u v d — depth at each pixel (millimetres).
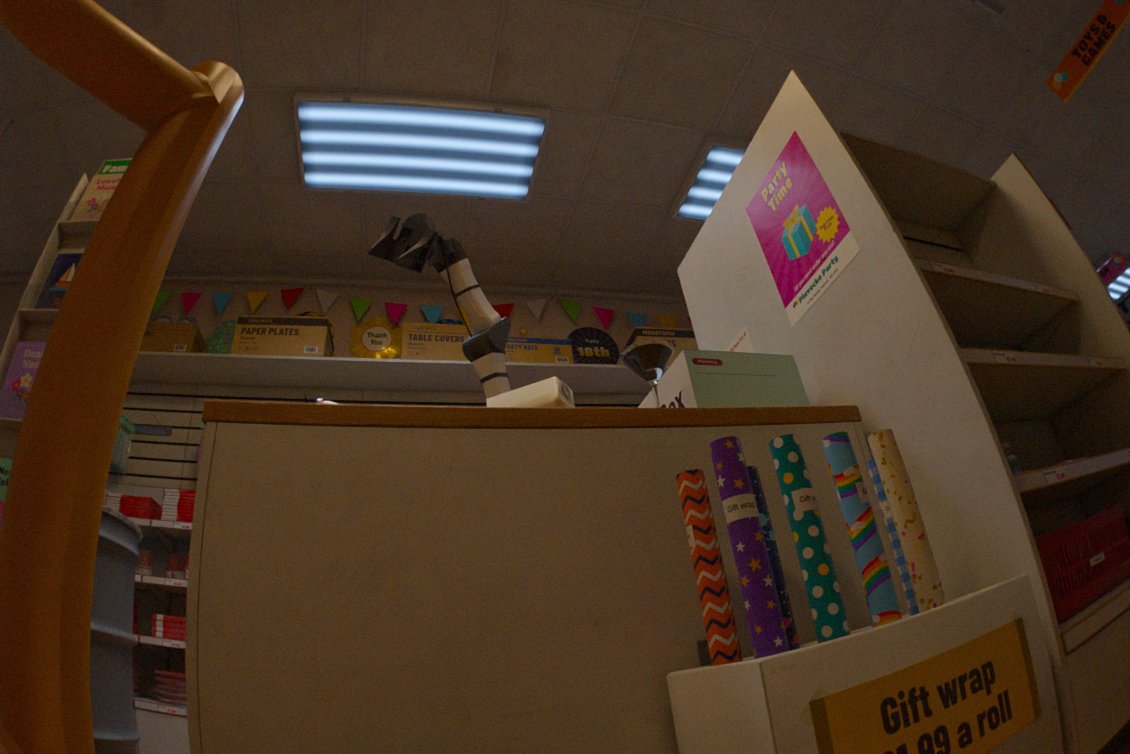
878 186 1743
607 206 3375
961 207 1867
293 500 750
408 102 2480
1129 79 2586
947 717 532
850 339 1198
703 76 2660
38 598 219
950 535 897
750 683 540
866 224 1147
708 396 1177
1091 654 645
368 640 679
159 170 410
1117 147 3171
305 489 764
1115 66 2512
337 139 2574
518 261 3686
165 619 1913
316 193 2923
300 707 601
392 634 693
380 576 731
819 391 1296
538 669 720
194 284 3173
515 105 2662
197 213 2833
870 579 685
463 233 3394
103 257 348
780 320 1457
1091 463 982
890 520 888
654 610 808
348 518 761
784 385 1260
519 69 2507
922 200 1819
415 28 2228
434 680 675
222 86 500
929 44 2517
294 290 3318
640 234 3623
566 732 680
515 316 3718
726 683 585
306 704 606
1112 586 809
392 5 2108
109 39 372
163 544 2330
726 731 572
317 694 618
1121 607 708
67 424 283
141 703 1605
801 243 1370
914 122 2999
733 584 862
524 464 883
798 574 898
